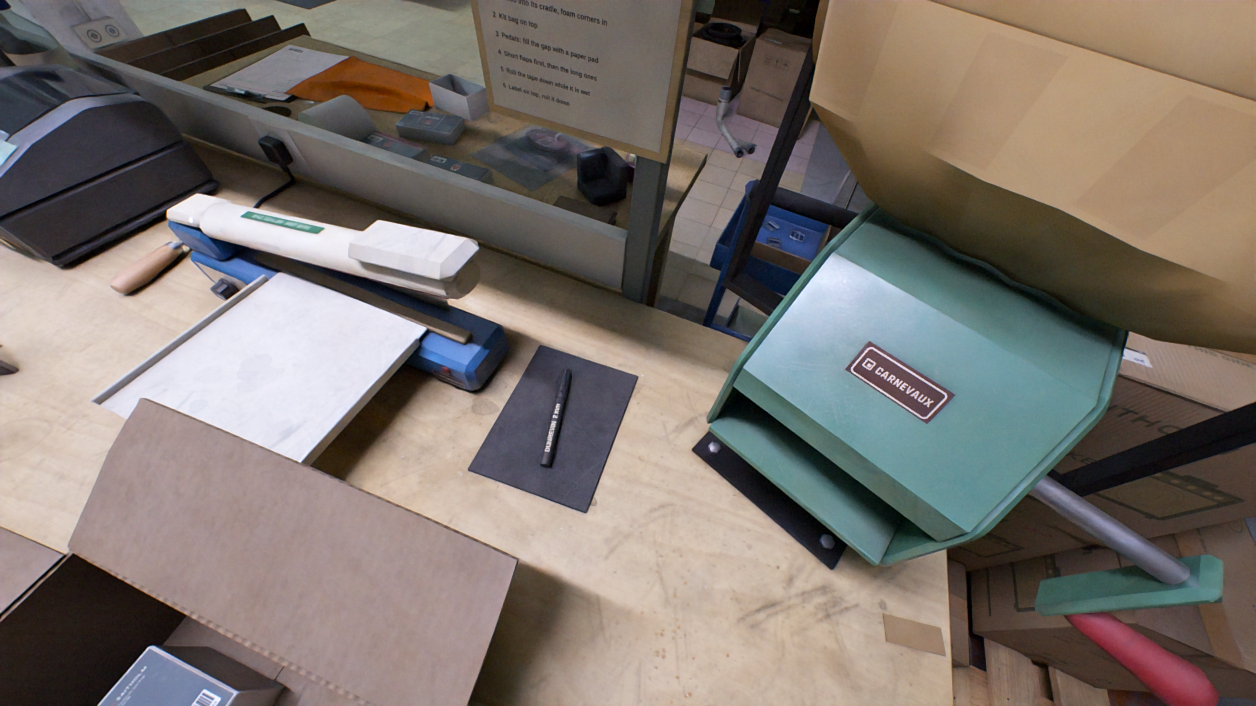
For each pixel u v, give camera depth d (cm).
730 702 38.8
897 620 43.7
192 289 60.8
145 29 298.7
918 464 27.4
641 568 44.6
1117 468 35.2
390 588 26.3
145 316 57.5
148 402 29.6
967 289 29.1
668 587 43.8
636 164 49.1
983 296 28.8
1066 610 33.1
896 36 23.7
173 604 27.7
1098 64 19.7
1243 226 19.0
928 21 22.7
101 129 58.2
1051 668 107.7
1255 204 18.5
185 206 52.5
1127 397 60.2
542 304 64.8
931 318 27.7
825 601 44.3
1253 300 20.0
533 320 62.8
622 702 38.1
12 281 58.9
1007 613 102.6
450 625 25.7
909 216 30.4
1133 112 19.6
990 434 26.1
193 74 127.9
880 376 28.4
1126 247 21.6
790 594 44.4
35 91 61.7
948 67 23.0
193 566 27.7
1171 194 19.9
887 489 28.9
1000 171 23.3
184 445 28.7
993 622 105.2
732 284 52.2
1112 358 26.6
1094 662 95.5
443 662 25.5
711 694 39.0
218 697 31.2
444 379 54.1
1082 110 20.6
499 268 68.5
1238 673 76.4
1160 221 20.5
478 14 42.7
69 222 58.9
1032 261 26.5
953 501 26.6
